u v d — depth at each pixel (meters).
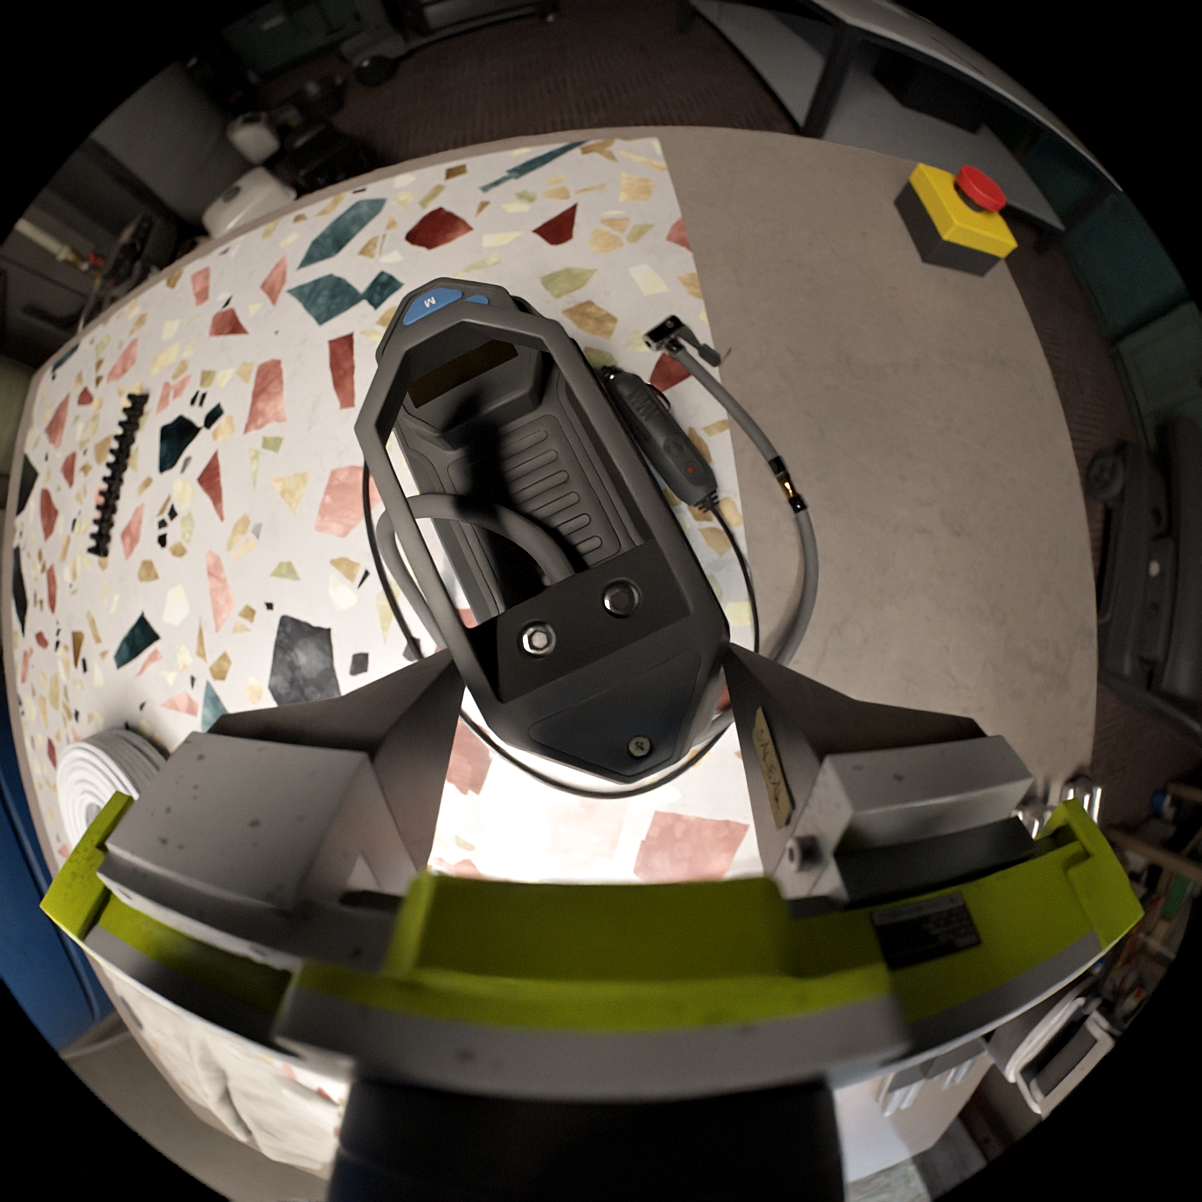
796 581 0.254
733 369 0.257
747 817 0.252
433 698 0.098
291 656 0.267
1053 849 0.055
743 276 0.256
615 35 1.115
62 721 0.284
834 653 0.252
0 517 0.571
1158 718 0.755
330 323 0.269
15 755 0.414
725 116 1.089
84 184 0.422
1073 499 0.241
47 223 0.549
